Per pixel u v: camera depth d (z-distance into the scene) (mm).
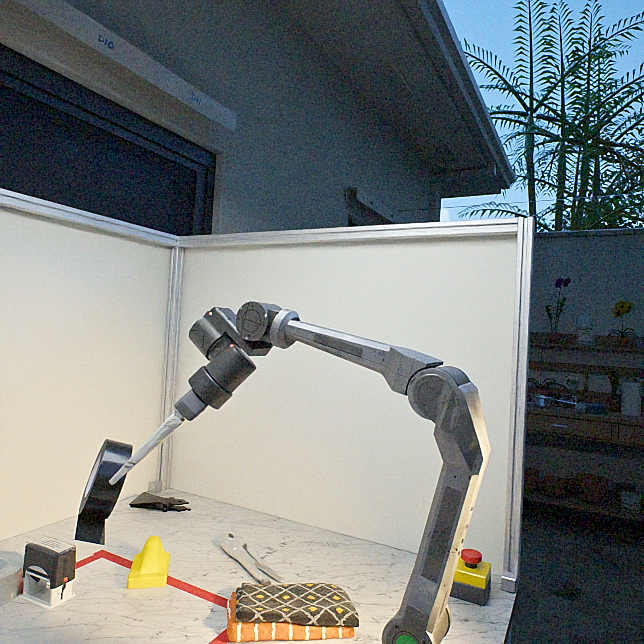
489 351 1070
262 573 966
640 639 2294
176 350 1480
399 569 1043
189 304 1478
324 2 2142
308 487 1260
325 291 1265
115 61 1335
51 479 1172
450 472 552
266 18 2067
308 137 2404
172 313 1468
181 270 1487
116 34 1425
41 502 1152
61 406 1189
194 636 782
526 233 1026
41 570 851
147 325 1416
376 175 3178
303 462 1270
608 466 3830
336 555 1092
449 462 552
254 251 1376
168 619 823
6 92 1255
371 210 3092
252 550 1058
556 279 4072
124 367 1349
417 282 1153
